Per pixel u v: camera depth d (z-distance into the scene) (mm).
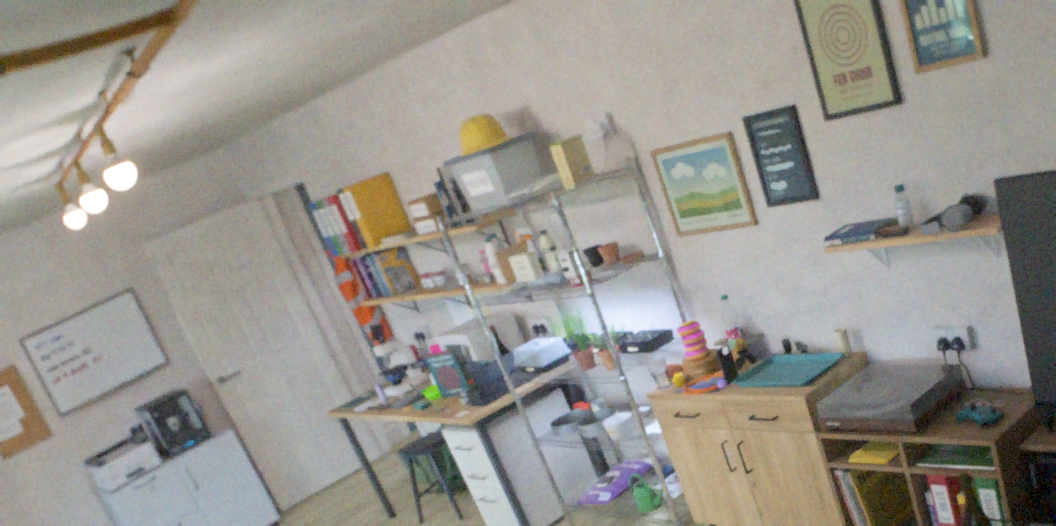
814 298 3996
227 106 4059
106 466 5968
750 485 4188
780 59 3523
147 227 6358
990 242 3374
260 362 6828
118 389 6295
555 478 5316
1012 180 2963
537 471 5230
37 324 5934
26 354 5893
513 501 5074
